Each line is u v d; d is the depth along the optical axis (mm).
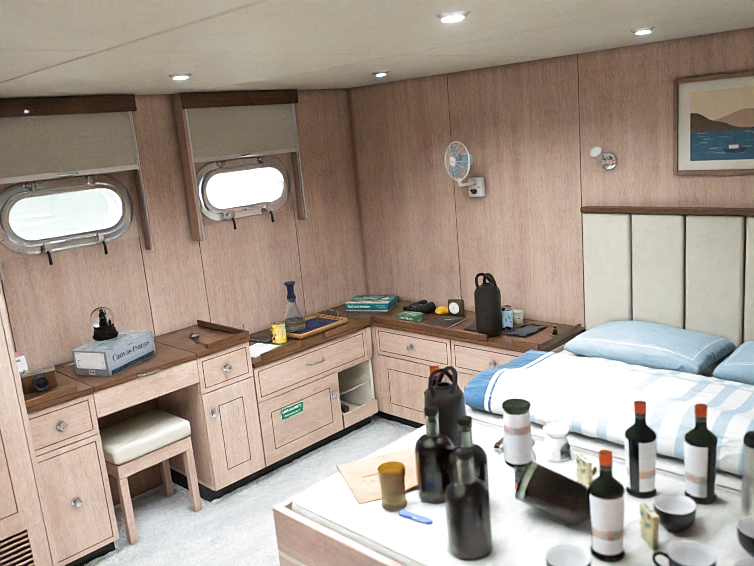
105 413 2895
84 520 2870
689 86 2926
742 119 2815
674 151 3016
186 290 3622
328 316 4070
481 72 3616
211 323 3560
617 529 1676
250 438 3434
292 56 2309
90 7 1253
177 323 3601
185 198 3572
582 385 2416
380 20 1707
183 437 3219
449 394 2173
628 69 3093
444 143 3877
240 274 3851
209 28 1598
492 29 2074
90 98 3090
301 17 1561
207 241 3685
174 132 3497
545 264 3596
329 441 3911
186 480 3509
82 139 3105
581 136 3312
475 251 3888
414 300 4289
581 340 3063
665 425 2154
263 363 3437
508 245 3728
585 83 3243
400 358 3870
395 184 4193
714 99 2871
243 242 3847
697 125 2937
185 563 2911
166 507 3378
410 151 4058
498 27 2040
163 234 3503
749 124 2801
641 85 3069
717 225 2925
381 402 4059
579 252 3449
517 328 3569
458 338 3534
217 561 2905
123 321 3393
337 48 2200
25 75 2180
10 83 2359
